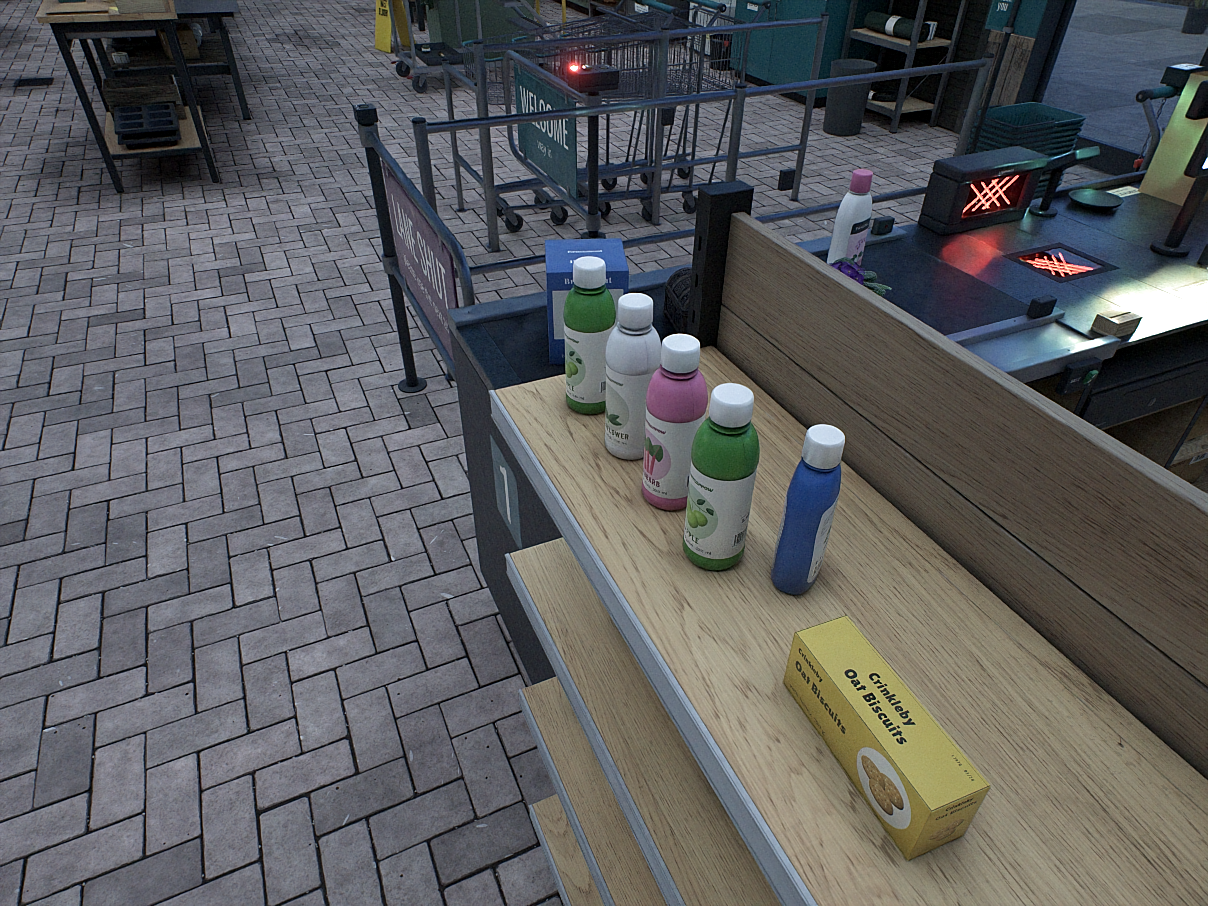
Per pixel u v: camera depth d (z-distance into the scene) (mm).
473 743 1830
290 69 7076
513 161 5183
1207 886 514
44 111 5850
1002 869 518
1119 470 576
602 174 4053
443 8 7064
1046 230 2056
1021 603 690
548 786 1749
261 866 1616
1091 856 526
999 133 3472
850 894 504
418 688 1947
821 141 5594
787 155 5336
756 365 980
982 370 666
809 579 688
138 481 2563
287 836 1661
